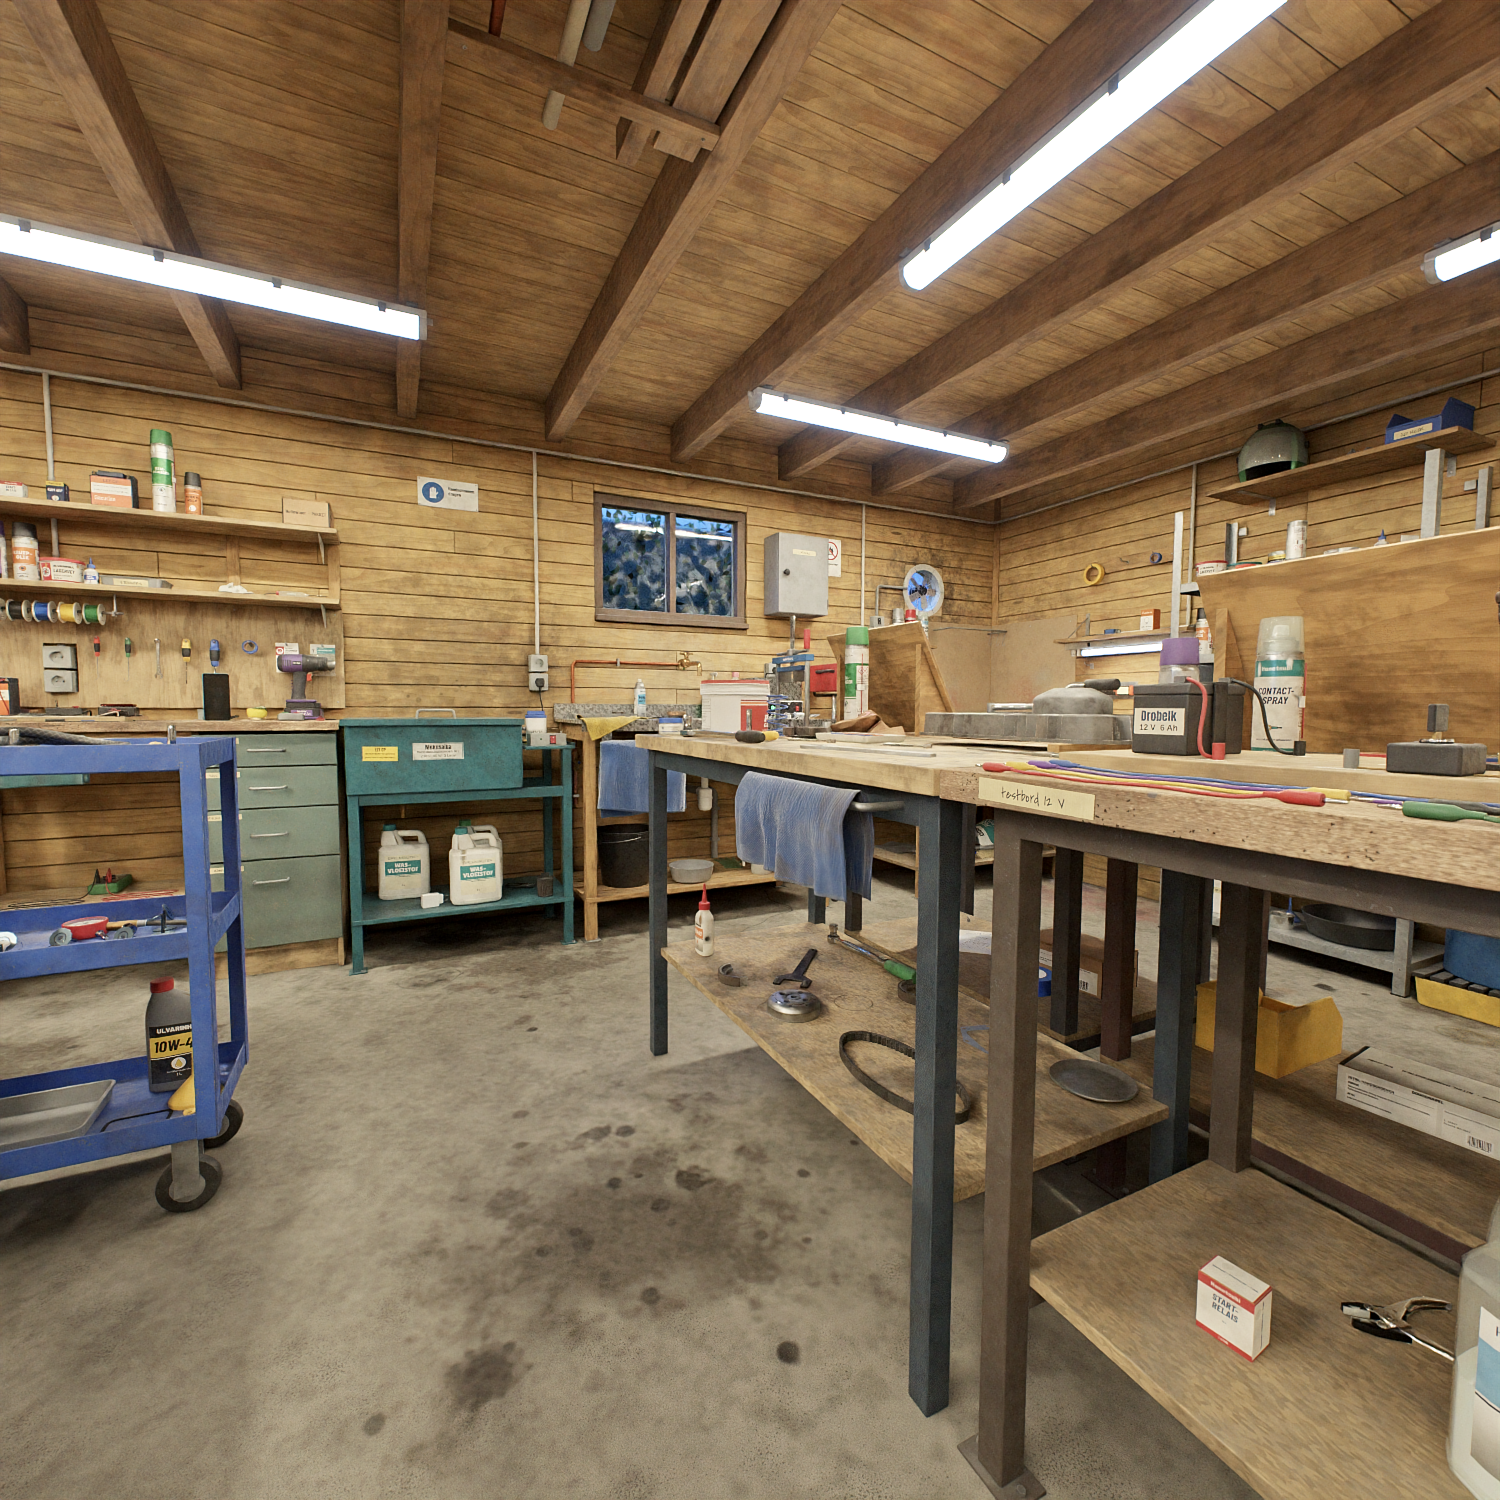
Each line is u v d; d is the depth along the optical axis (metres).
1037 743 1.500
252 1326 1.096
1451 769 0.586
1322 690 1.105
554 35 1.454
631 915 3.270
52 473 2.476
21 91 1.592
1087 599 3.861
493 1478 0.881
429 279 2.286
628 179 1.850
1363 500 2.760
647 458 3.434
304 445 2.815
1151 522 3.528
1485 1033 2.108
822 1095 1.211
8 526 2.451
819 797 1.019
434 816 3.114
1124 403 3.192
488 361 2.828
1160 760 0.787
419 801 2.607
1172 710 0.843
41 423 2.472
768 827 1.143
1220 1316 0.773
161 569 2.641
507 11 1.404
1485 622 0.907
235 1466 0.894
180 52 1.495
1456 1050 2.002
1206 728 0.845
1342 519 2.823
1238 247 2.112
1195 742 0.837
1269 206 1.699
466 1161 1.496
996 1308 0.865
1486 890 0.466
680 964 1.814
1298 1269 0.874
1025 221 2.003
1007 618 4.364
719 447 3.594
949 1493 0.867
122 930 1.349
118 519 2.495
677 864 3.269
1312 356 2.608
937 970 0.918
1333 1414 0.694
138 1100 1.435
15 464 2.449
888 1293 1.162
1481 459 2.460
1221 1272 0.786
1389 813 0.500
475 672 3.146
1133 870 1.375
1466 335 2.279
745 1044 2.021
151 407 2.601
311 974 2.535
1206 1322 0.785
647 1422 0.951
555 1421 0.952
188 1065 1.474
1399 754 0.616
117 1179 1.435
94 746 1.214
